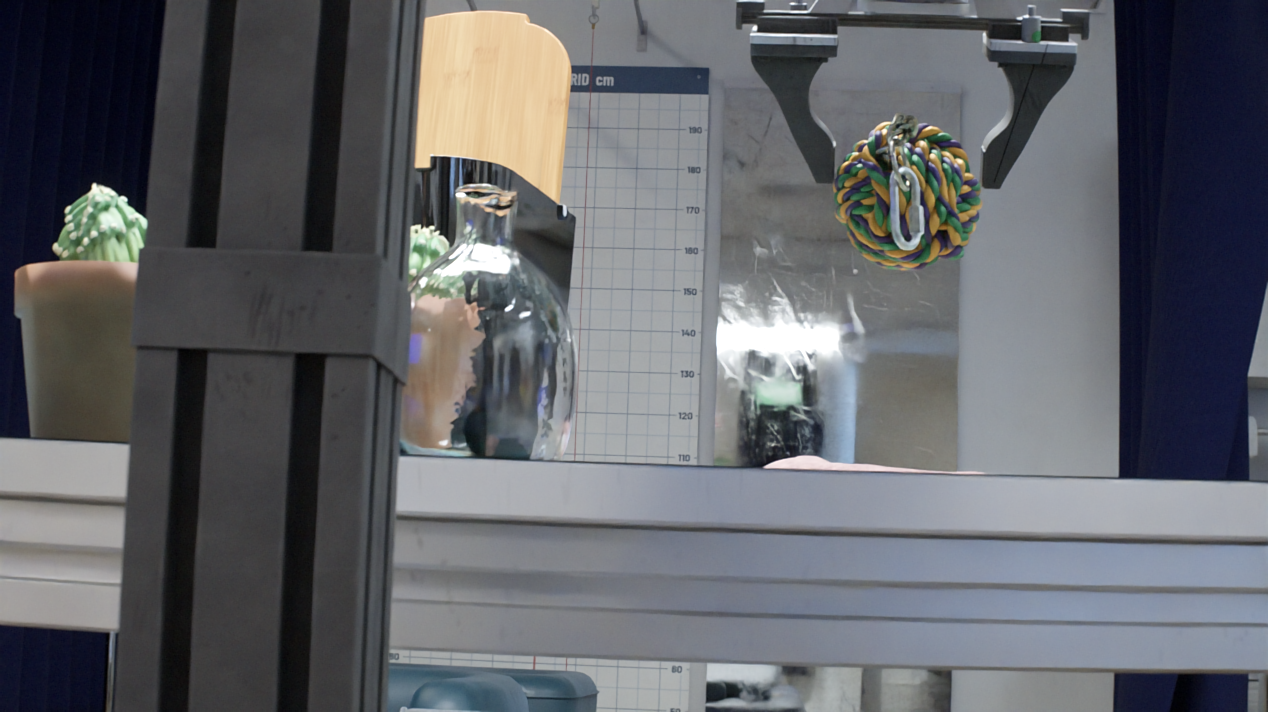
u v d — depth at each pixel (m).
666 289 4.434
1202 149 3.180
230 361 0.450
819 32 0.896
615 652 0.647
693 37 4.532
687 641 0.646
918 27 0.895
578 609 0.650
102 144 3.865
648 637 0.647
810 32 0.896
